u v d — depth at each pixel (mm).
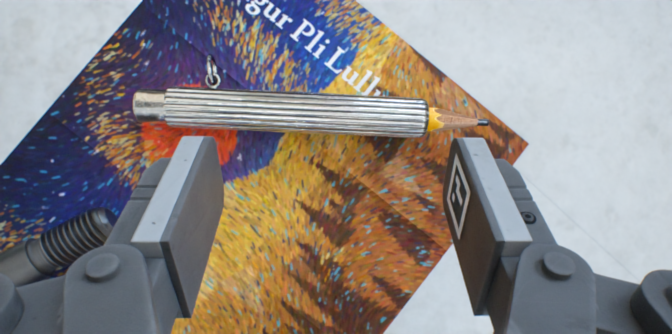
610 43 156
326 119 135
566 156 153
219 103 132
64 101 141
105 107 142
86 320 65
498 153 151
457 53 152
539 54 154
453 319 148
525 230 84
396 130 138
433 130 142
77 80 142
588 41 155
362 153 147
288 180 145
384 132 138
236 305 143
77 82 142
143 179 100
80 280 71
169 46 144
